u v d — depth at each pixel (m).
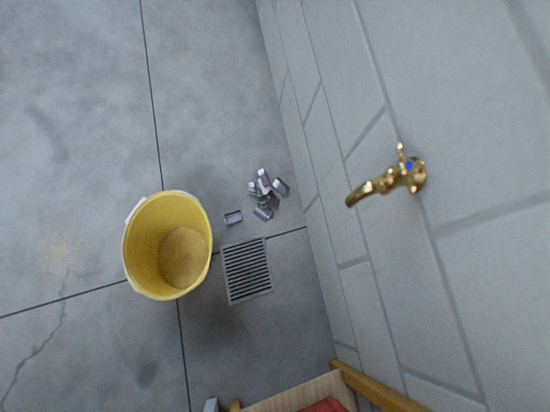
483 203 0.367
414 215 0.501
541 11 0.274
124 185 1.084
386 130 0.540
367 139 0.609
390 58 0.495
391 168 0.413
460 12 0.355
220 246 1.079
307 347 1.042
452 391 0.480
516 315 0.347
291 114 1.106
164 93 1.203
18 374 0.892
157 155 1.133
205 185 1.132
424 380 0.552
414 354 0.568
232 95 1.251
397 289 0.590
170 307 1.005
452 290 0.442
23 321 0.928
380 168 0.579
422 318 0.526
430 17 0.400
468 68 0.357
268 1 1.166
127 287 0.999
